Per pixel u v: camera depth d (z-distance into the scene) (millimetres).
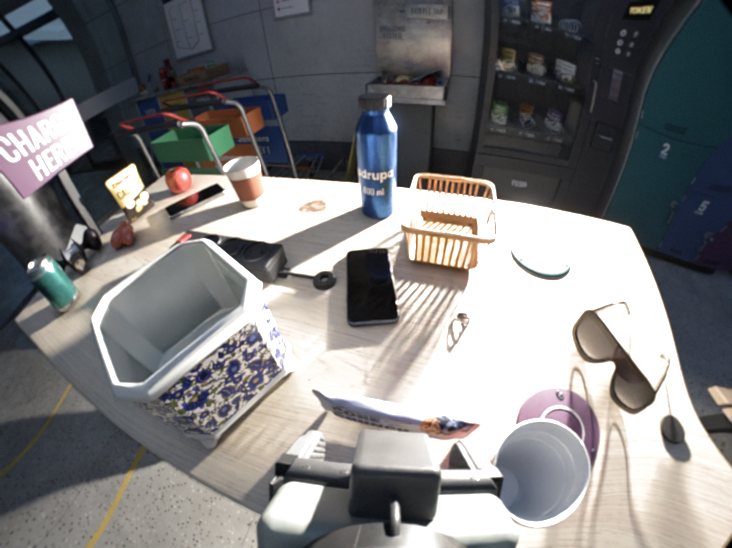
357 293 410
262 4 1784
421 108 1918
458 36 1655
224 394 254
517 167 1562
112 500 883
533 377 311
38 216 1298
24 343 1505
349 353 356
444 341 358
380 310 386
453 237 379
